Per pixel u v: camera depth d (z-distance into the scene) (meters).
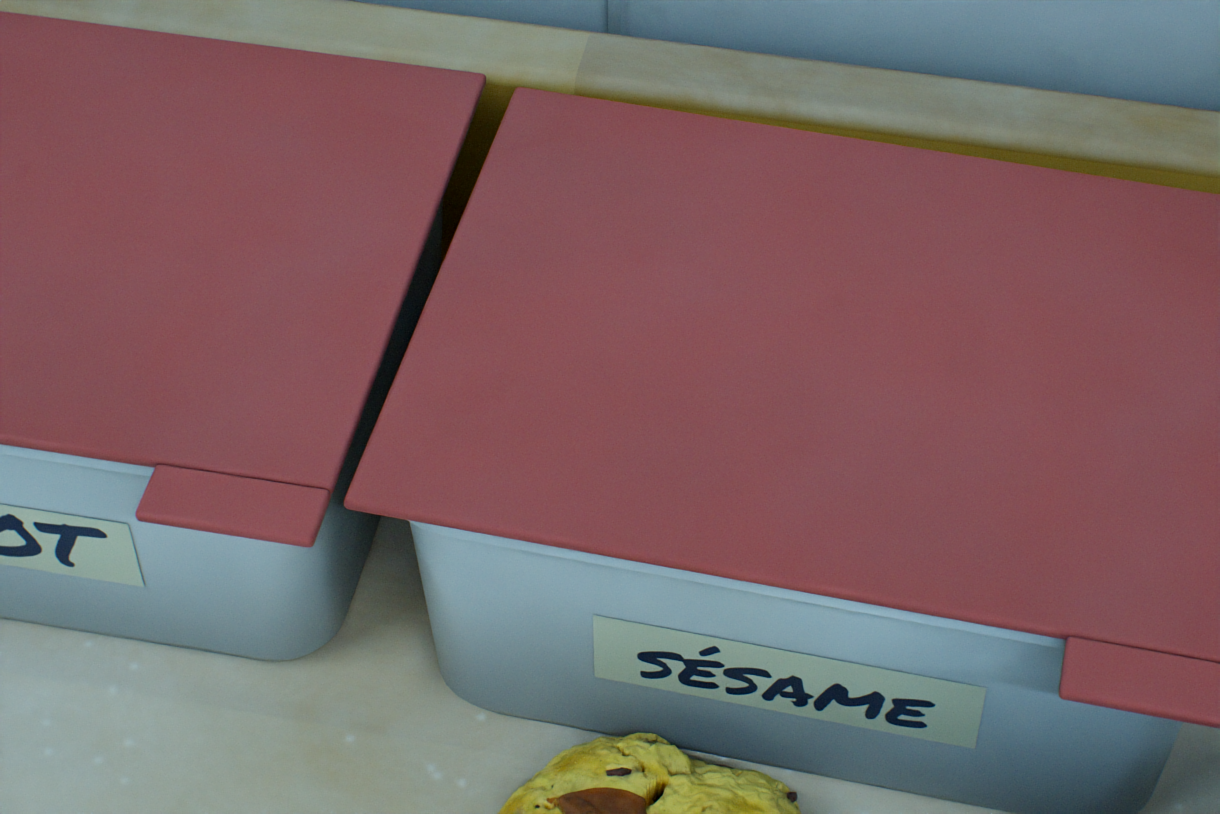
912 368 0.502
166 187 0.539
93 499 0.507
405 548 0.571
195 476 0.481
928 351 0.506
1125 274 0.522
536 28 0.592
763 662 0.495
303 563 0.517
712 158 0.547
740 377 0.500
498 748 0.532
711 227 0.531
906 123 0.570
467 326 0.510
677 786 0.498
